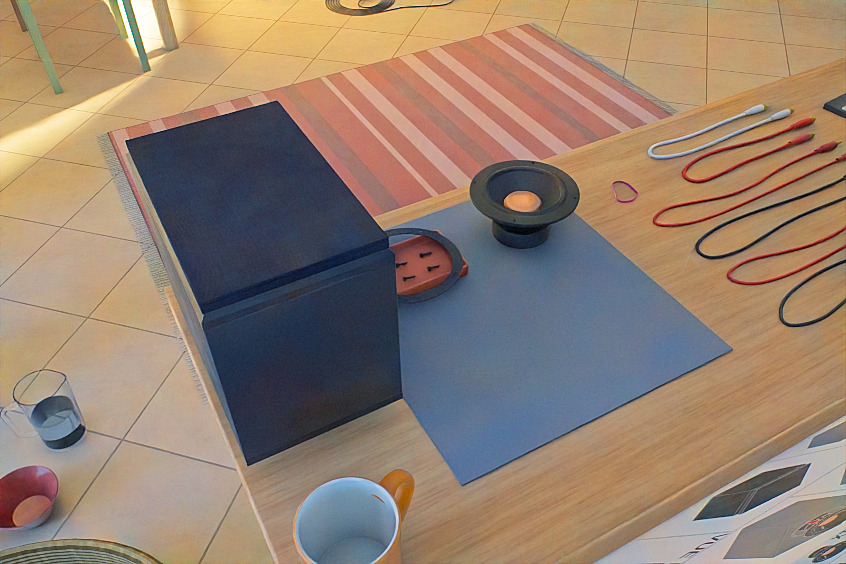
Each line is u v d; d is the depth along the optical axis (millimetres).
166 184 610
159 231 599
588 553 582
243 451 622
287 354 575
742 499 546
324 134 2516
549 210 849
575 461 678
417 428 708
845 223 930
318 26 3184
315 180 611
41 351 1800
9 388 1716
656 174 1017
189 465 1552
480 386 741
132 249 2084
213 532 1438
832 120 1115
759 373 752
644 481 661
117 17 3054
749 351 774
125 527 1449
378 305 592
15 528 1381
